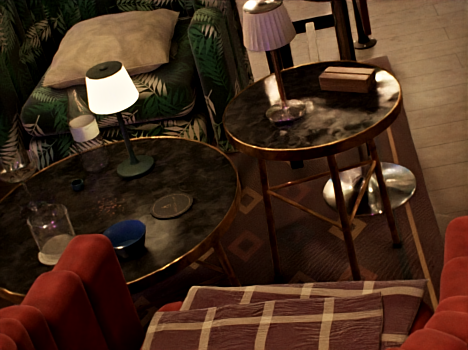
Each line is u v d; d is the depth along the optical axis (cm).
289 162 281.2
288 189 268.4
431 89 301.5
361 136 184.0
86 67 251.1
